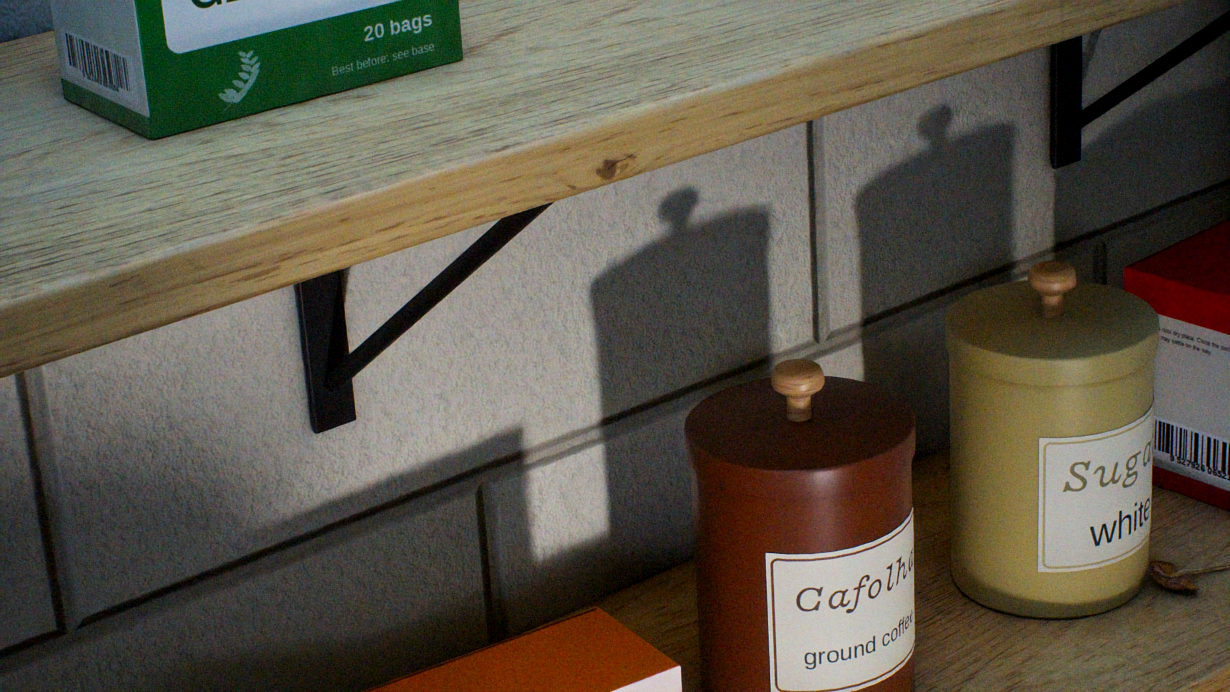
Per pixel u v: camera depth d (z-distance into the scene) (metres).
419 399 1.053
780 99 0.802
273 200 0.706
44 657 0.970
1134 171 1.315
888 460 0.980
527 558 1.117
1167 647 1.076
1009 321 1.088
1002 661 1.074
